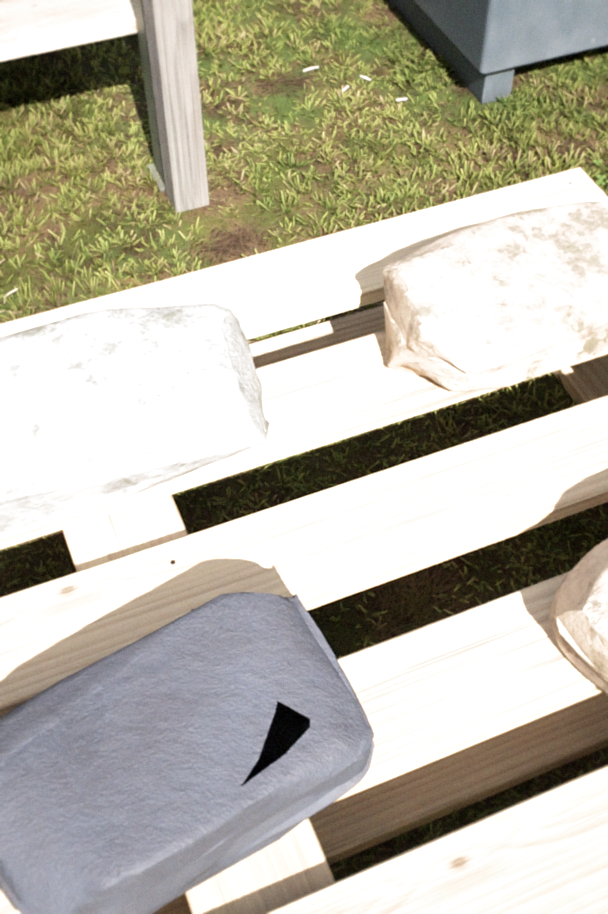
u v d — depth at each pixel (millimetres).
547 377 1203
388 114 1508
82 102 1527
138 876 631
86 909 632
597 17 1472
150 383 875
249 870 746
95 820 649
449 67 1582
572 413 979
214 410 872
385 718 793
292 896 735
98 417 852
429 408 1002
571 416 977
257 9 1687
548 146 1470
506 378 974
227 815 654
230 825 659
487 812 896
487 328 913
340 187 1399
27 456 840
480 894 715
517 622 844
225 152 1457
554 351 981
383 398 988
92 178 1420
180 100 1260
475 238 983
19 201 1390
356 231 1134
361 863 870
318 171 1432
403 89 1550
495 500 918
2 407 861
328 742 693
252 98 1532
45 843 645
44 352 893
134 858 631
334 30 1647
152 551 883
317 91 1540
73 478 858
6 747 691
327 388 996
